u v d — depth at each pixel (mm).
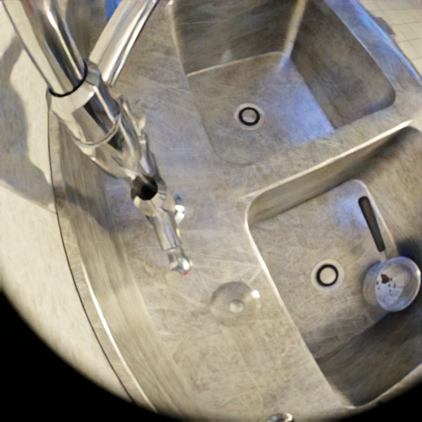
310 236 638
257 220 617
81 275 176
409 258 595
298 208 671
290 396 236
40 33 72
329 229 652
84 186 268
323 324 524
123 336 175
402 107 518
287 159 427
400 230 617
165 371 203
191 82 813
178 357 255
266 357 272
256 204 445
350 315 539
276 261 598
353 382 309
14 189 139
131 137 165
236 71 856
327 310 544
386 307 540
